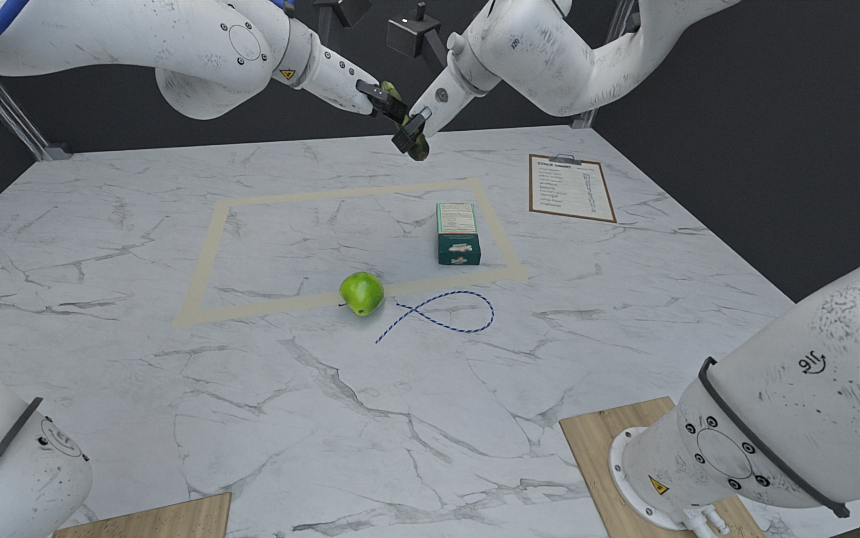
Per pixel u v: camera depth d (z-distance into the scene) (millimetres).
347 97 482
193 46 293
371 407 543
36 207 844
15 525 200
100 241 772
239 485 464
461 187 979
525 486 477
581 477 487
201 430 509
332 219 858
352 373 580
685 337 658
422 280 730
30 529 207
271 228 825
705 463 269
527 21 323
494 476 484
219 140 1079
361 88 489
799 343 196
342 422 525
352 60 1002
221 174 975
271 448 497
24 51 255
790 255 725
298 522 439
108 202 868
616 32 1063
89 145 1014
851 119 610
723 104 817
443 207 835
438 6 954
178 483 463
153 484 461
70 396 536
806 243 696
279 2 409
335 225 843
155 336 613
